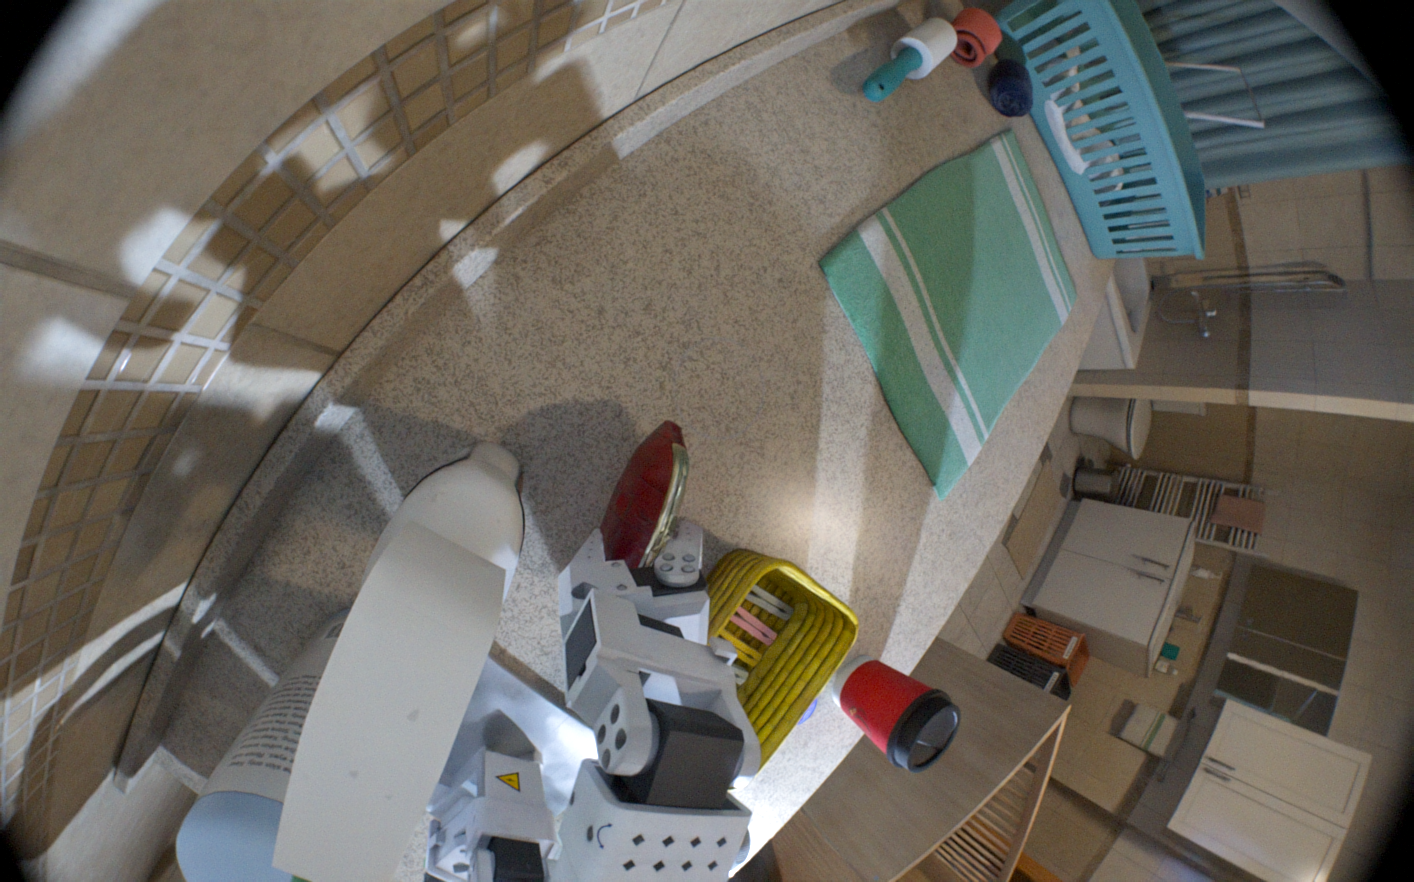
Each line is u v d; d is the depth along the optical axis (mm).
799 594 401
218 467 150
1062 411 2219
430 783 63
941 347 442
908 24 382
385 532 136
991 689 964
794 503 394
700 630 194
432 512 137
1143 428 1897
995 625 2189
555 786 331
